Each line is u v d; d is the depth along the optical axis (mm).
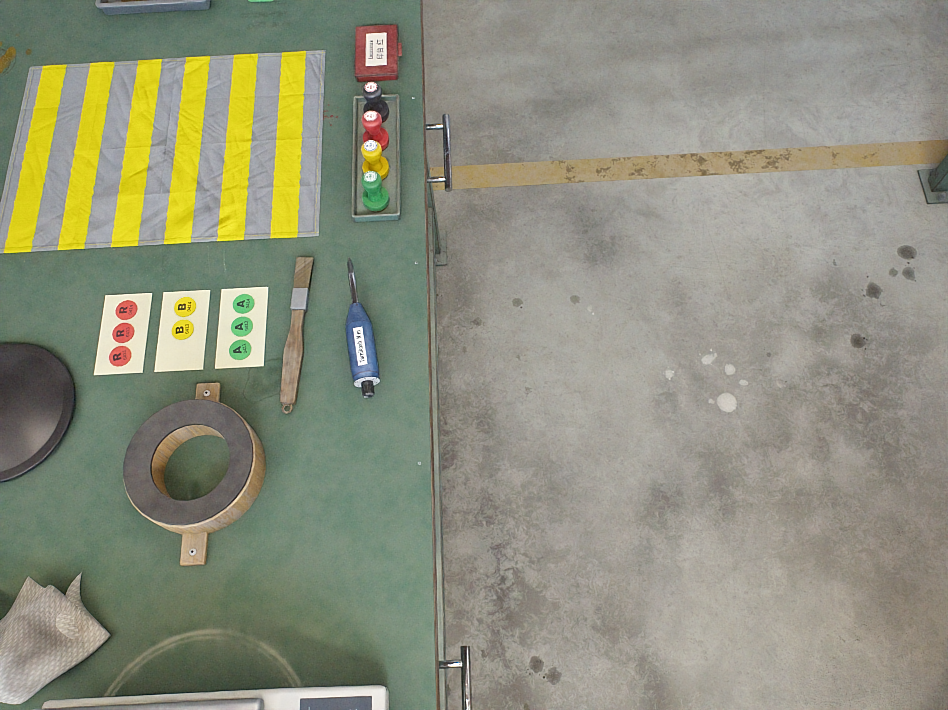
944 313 1980
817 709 1652
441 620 1526
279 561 951
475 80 2288
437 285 2043
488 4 2394
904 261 2037
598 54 2313
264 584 942
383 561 949
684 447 1868
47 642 880
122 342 1061
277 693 818
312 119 1193
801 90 2247
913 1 2359
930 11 2344
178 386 1039
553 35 2343
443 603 1540
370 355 1018
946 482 1823
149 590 942
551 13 2375
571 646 1710
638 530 1798
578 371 1946
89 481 994
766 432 1877
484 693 1679
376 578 941
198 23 1271
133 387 1040
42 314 1083
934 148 2163
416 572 943
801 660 1688
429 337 1072
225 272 1100
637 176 2152
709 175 2148
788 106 2228
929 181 2110
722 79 2268
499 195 2140
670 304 2007
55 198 1150
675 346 1964
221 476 992
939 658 1683
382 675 901
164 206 1141
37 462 993
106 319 1076
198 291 1089
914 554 1764
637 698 1668
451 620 1735
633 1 2385
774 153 2169
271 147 1175
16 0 1299
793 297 2007
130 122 1199
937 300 1994
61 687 904
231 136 1184
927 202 2096
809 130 2196
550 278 2043
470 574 1771
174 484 990
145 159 1172
